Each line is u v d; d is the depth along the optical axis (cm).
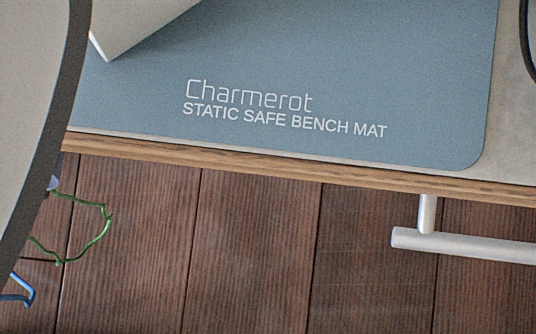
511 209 122.6
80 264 121.4
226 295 121.2
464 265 121.9
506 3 49.2
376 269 121.7
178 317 120.9
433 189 48.7
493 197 48.9
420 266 121.8
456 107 48.5
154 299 121.0
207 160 48.4
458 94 48.5
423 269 121.8
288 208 122.3
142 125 48.2
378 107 48.4
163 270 121.4
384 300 121.4
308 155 48.4
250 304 121.1
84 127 48.4
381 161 48.2
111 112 48.3
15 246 15.4
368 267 121.8
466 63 48.7
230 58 48.6
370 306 121.3
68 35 14.6
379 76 48.6
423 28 48.8
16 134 13.9
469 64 48.7
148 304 121.0
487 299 121.5
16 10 12.3
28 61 13.3
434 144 48.3
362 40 48.8
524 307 121.5
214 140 48.2
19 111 13.6
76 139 48.3
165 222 122.0
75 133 48.4
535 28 49.1
